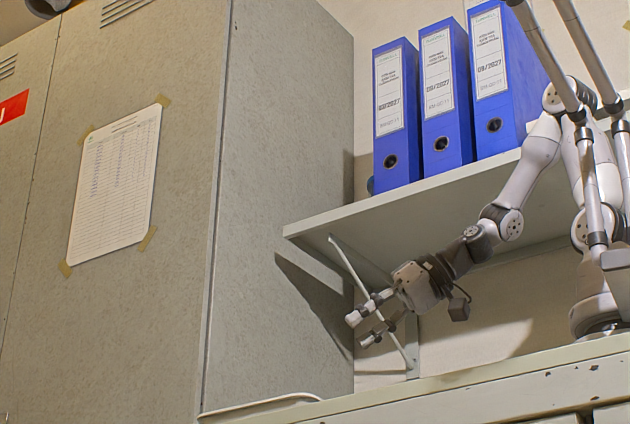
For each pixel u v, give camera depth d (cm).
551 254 185.8
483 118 168.3
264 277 183.6
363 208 174.2
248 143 191.3
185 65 198.1
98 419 170.4
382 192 174.4
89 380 175.9
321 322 195.0
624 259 113.4
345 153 221.6
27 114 225.3
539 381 115.3
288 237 182.6
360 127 227.9
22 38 241.4
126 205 190.3
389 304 202.5
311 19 225.7
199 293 168.8
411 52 187.9
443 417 120.6
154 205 185.6
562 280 182.2
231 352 169.8
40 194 208.9
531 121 164.1
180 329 167.9
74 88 218.4
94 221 194.0
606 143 141.5
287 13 217.5
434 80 178.1
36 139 218.7
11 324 196.0
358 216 179.4
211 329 167.1
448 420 120.0
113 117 205.1
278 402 139.7
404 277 145.9
